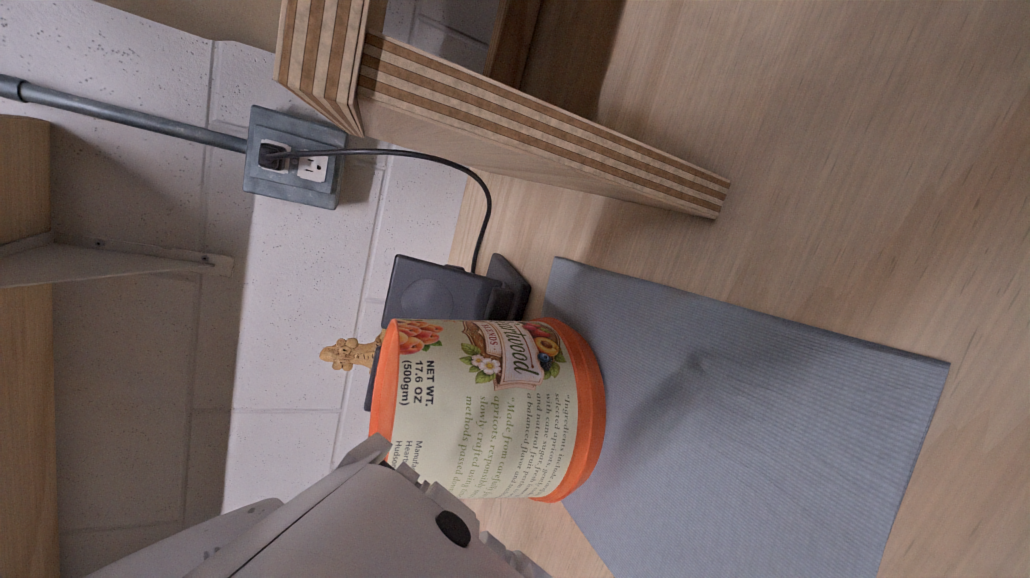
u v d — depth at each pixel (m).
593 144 0.132
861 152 0.122
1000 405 0.088
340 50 0.092
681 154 0.192
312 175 0.450
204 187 0.459
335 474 0.052
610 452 0.201
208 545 0.062
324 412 0.609
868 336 0.113
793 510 0.121
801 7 0.147
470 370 0.183
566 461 0.196
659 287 0.190
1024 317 0.087
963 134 0.101
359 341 0.595
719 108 0.175
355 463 0.056
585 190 0.238
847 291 0.120
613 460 0.198
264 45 0.204
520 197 0.374
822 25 0.139
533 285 0.319
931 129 0.107
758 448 0.134
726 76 0.174
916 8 0.114
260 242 0.500
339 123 0.218
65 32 0.376
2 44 0.362
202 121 0.439
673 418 0.169
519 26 0.403
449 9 0.500
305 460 0.623
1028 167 0.090
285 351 0.556
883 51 0.120
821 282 0.127
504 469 0.184
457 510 0.059
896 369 0.105
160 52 0.407
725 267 0.160
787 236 0.139
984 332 0.092
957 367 0.096
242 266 0.501
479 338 0.201
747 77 0.164
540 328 0.228
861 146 0.122
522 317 0.329
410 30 0.490
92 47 0.386
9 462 0.409
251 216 0.487
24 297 0.394
